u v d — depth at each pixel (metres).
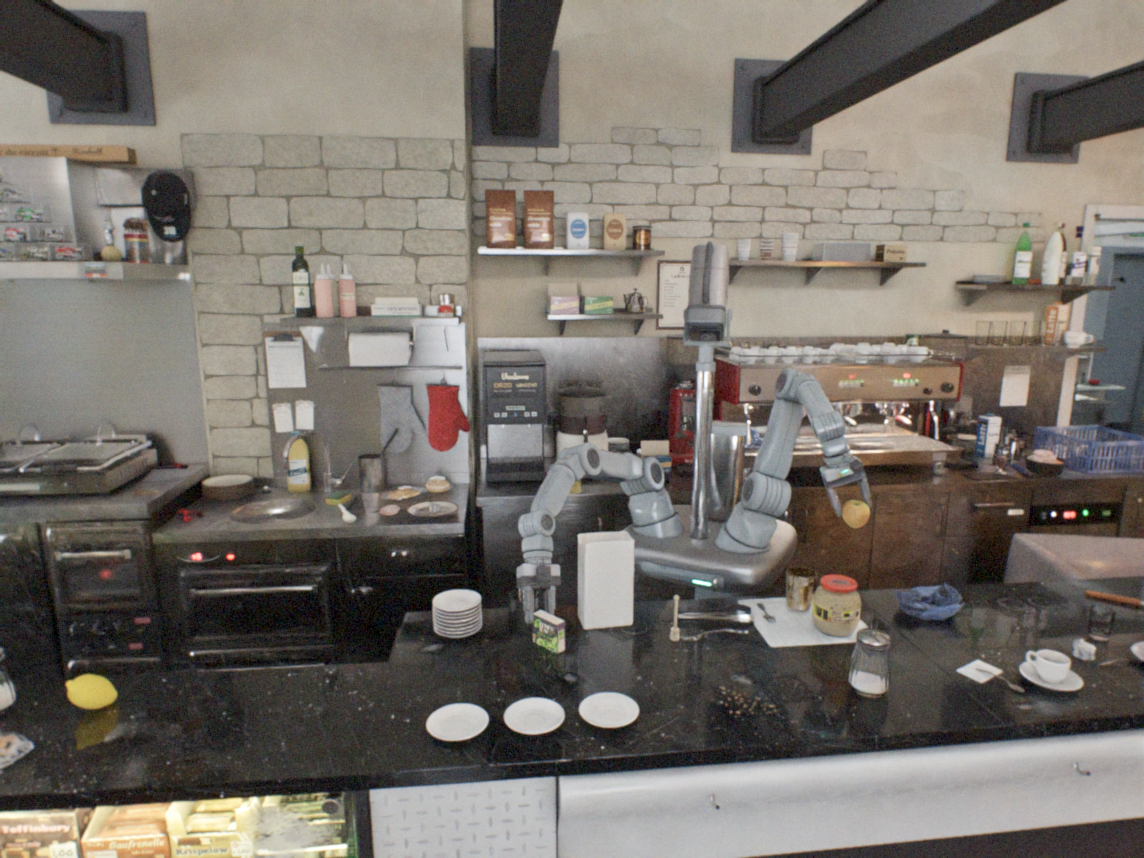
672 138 3.291
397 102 2.858
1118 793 1.490
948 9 1.892
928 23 1.982
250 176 2.840
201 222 2.853
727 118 3.306
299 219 2.896
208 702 1.426
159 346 2.936
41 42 2.240
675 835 1.381
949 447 3.146
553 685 1.496
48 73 2.300
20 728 1.334
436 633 1.716
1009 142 3.467
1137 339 7.759
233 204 2.852
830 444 1.772
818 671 1.553
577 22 3.149
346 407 3.059
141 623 2.591
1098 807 1.495
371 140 2.868
